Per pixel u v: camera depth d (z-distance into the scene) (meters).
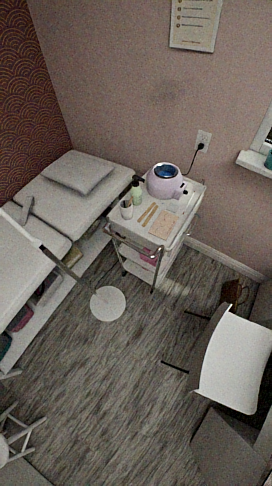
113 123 0.990
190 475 0.771
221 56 0.468
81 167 1.039
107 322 1.328
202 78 0.565
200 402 1.018
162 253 0.735
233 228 1.139
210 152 0.818
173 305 1.374
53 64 0.806
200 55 0.499
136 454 0.863
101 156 1.308
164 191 0.808
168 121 0.804
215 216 1.154
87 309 1.381
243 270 1.414
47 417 0.982
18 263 0.838
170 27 0.453
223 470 0.510
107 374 1.141
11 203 1.064
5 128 0.863
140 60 0.615
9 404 1.010
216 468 0.548
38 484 0.682
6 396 1.037
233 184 0.885
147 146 1.006
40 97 0.929
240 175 0.819
